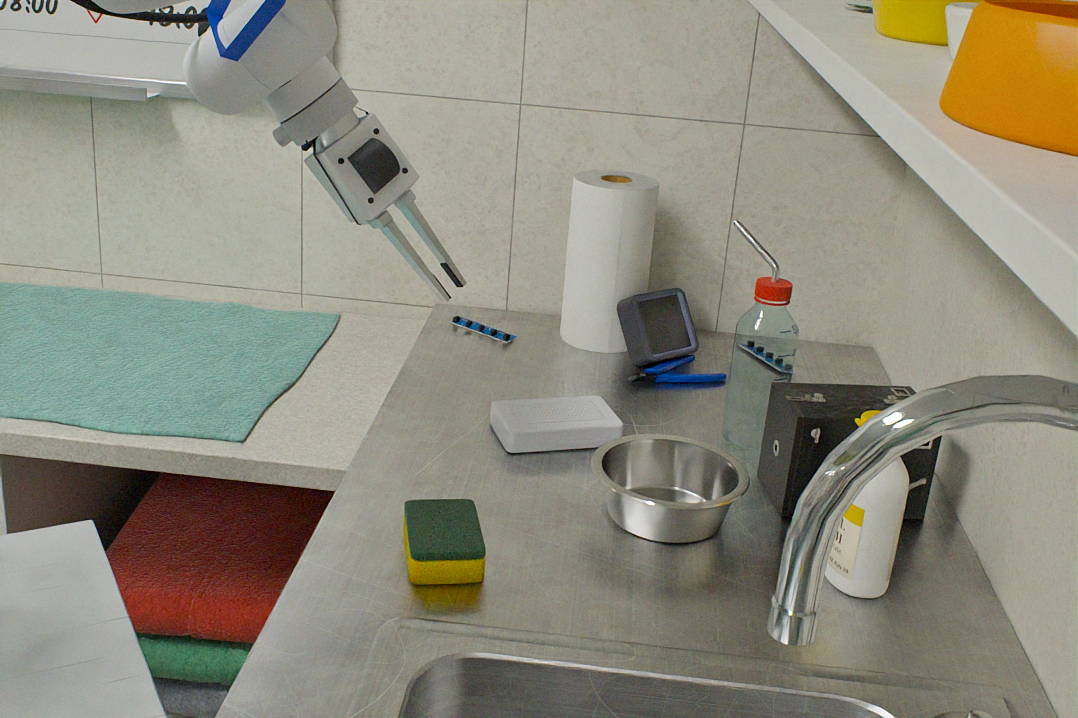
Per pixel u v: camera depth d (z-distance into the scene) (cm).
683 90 155.5
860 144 155.8
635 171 159.9
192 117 163.1
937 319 134.3
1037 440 100.2
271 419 135.7
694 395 143.6
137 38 158.8
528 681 91.9
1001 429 109.3
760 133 156.5
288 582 99.4
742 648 95.3
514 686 92.2
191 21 103.0
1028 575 99.1
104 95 157.0
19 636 95.8
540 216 163.4
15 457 134.1
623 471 118.4
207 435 129.5
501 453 125.1
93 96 157.2
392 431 128.1
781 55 152.7
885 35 93.0
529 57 155.9
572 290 154.2
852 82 72.0
